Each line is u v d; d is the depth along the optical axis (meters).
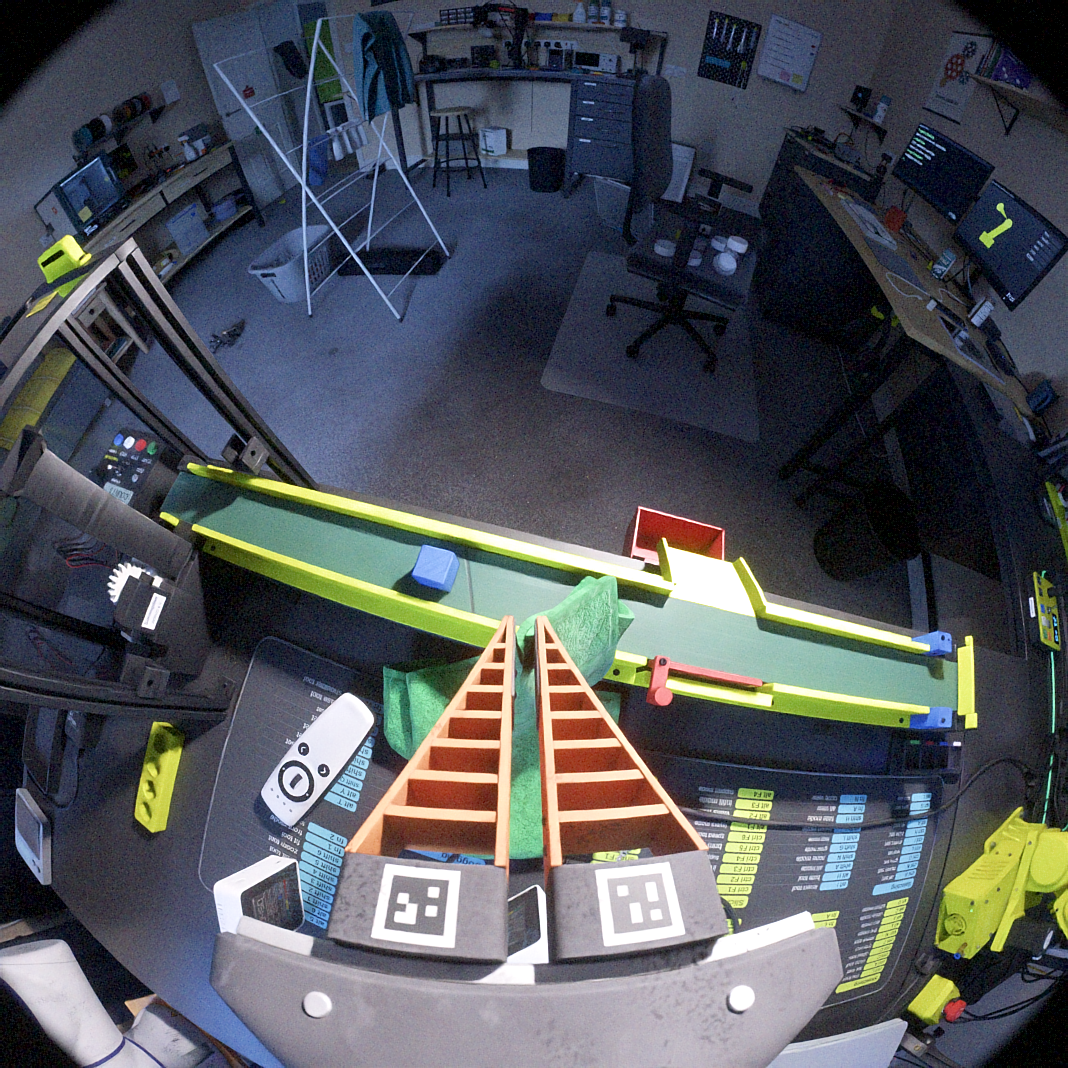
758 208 2.228
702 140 1.918
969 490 0.529
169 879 0.228
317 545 0.301
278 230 2.142
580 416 1.385
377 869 0.071
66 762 0.254
